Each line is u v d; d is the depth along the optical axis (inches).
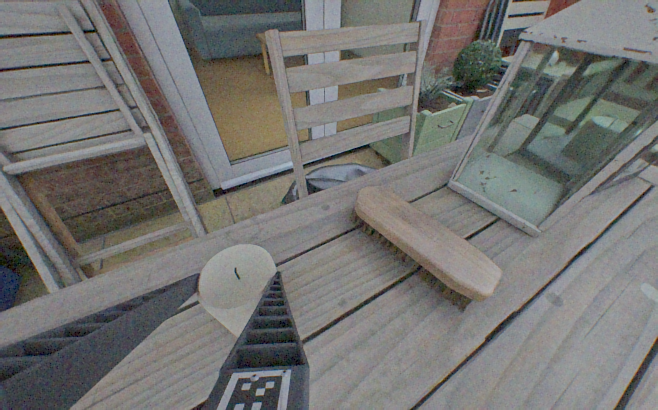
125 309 4.89
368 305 10.14
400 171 16.79
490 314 10.02
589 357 9.01
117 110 32.03
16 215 26.90
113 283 10.49
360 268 11.39
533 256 12.12
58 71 25.52
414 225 10.98
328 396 7.98
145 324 4.85
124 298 10.05
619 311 10.27
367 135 28.69
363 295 10.46
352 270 11.30
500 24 60.53
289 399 2.47
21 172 27.12
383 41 24.04
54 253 28.76
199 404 7.91
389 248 12.24
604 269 11.71
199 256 11.56
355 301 10.27
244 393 2.52
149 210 48.56
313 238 12.51
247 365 3.36
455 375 8.52
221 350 8.84
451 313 10.00
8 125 25.69
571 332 9.62
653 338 9.55
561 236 13.08
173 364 8.50
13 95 24.81
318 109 24.16
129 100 29.63
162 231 35.60
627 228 13.64
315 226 13.08
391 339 9.24
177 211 51.45
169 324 9.42
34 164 27.17
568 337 9.48
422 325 9.64
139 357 8.62
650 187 16.84
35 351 3.49
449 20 56.34
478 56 52.22
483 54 51.76
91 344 3.66
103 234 46.69
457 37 61.27
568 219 14.00
